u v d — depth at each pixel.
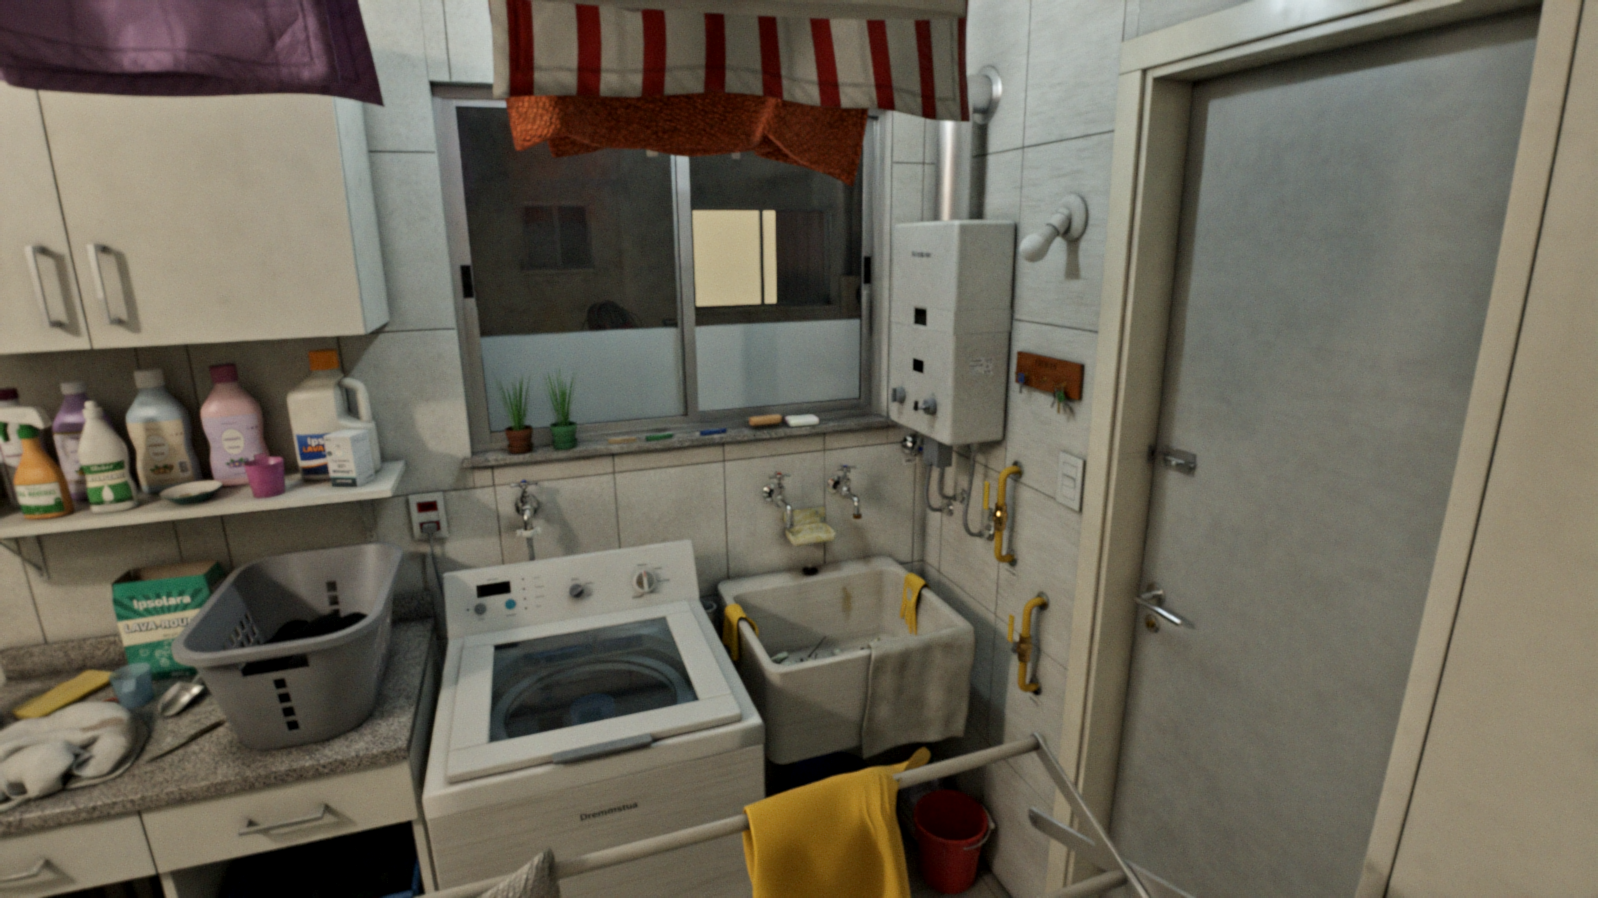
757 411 2.208
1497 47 0.965
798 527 2.236
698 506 2.122
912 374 2.028
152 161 1.282
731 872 1.540
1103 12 1.483
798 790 0.414
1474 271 1.020
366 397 1.696
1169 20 1.337
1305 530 1.297
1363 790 1.234
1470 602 0.455
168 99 1.269
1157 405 1.576
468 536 1.927
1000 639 2.052
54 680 1.633
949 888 2.116
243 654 1.300
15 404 1.480
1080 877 1.853
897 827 0.419
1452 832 0.474
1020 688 1.893
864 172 2.150
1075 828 1.811
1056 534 1.784
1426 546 1.112
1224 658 1.482
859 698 1.822
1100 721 1.742
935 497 2.318
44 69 0.664
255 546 1.763
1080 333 1.642
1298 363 1.281
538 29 0.587
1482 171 0.998
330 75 0.711
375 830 2.007
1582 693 0.404
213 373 1.581
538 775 1.344
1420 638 0.486
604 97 0.720
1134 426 1.568
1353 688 1.238
